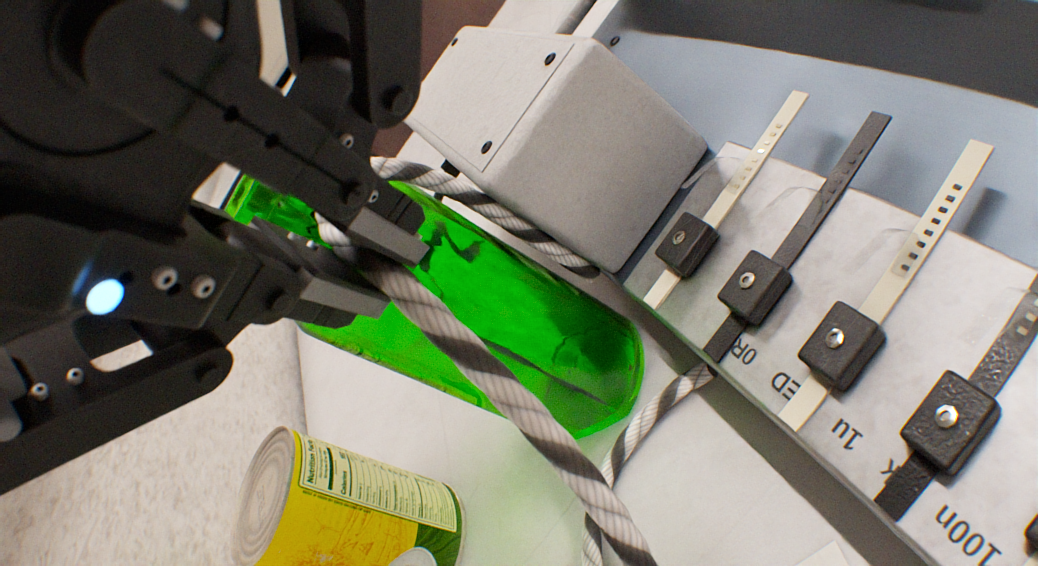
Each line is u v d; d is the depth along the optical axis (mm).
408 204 138
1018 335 113
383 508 286
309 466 272
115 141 66
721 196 214
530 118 223
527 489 290
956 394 116
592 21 470
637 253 262
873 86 194
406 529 289
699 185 228
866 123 174
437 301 141
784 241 183
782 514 185
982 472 109
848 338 145
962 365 124
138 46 54
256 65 78
